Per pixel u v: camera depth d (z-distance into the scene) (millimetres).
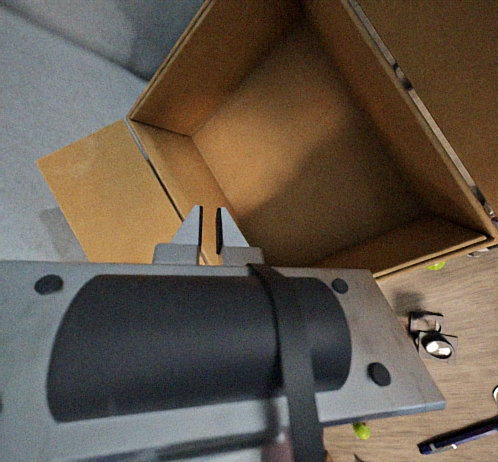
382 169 238
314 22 216
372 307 78
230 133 306
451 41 109
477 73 107
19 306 56
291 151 275
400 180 233
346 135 246
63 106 515
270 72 267
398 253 173
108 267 68
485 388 242
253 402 52
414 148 164
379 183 242
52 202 396
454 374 252
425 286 247
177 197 238
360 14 222
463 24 103
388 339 71
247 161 304
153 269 70
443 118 126
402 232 211
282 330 50
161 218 232
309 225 285
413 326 259
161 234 230
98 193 230
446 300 241
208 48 209
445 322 245
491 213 202
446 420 266
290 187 285
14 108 424
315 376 52
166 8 707
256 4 194
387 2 122
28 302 57
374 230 254
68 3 577
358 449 326
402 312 262
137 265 70
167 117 265
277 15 216
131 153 236
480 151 119
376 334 71
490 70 103
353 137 244
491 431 241
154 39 774
